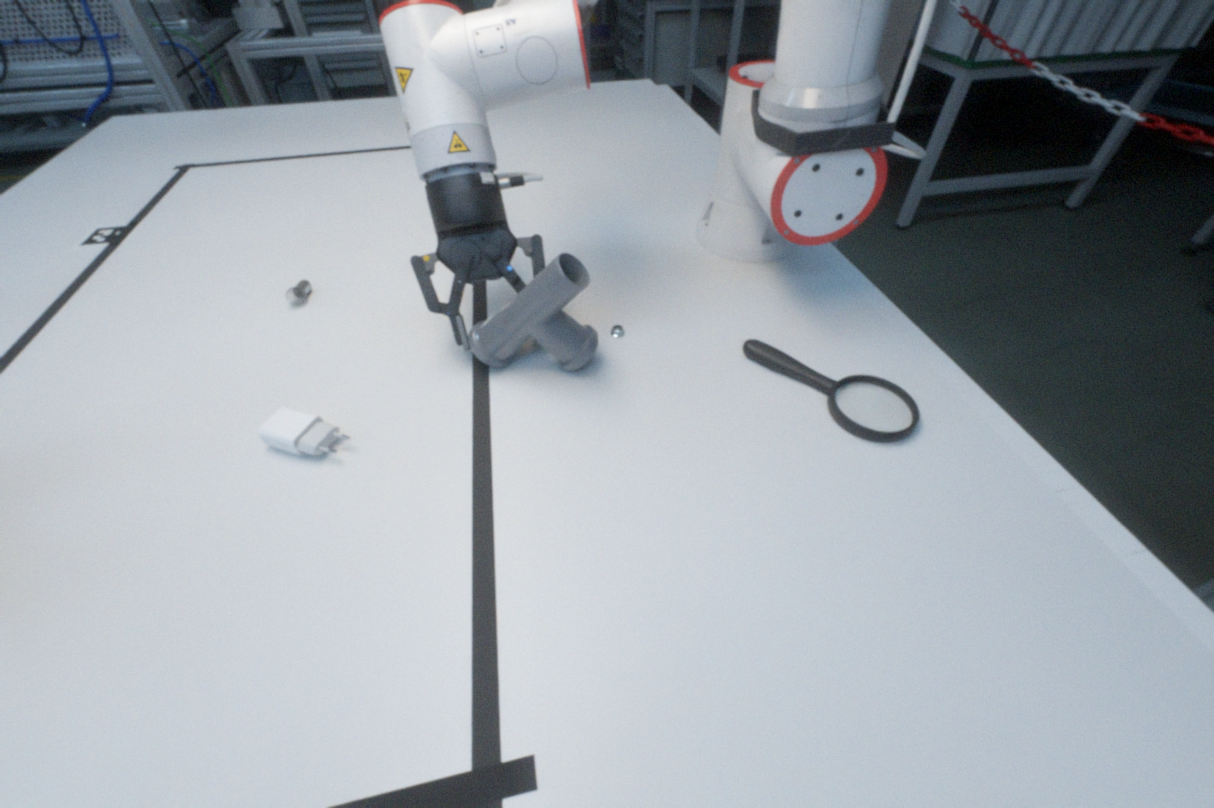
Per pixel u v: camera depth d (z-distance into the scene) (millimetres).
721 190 698
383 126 1132
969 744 321
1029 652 359
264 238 784
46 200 885
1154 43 2176
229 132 1115
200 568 409
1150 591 388
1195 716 331
